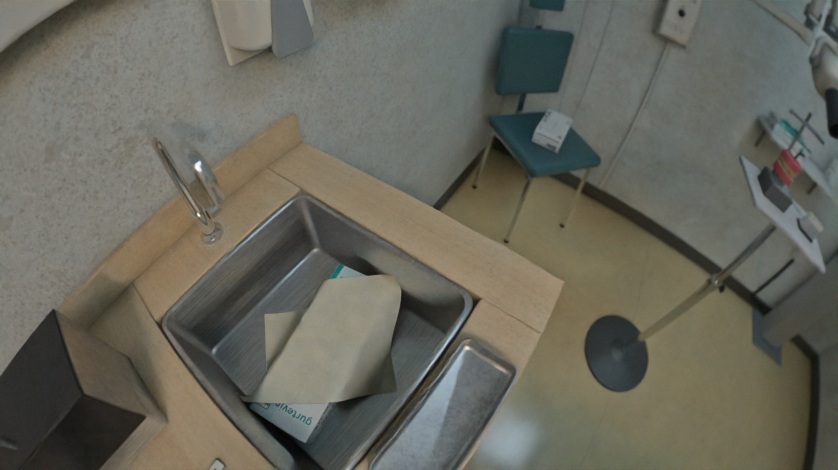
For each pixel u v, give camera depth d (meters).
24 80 0.199
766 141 0.750
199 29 0.370
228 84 0.466
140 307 0.434
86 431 0.209
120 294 0.448
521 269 0.457
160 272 0.475
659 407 0.990
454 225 0.512
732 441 0.763
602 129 1.439
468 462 0.993
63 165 0.297
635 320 1.263
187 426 0.330
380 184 0.573
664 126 1.167
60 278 0.346
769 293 1.032
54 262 0.330
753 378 0.913
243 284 0.548
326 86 0.651
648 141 1.282
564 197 1.758
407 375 0.522
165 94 0.385
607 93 1.293
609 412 1.029
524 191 1.316
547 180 1.847
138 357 0.384
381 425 0.339
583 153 1.242
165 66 0.361
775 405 0.758
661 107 1.123
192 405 0.348
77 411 0.196
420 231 0.507
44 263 0.315
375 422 0.475
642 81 1.119
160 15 0.310
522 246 1.561
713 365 1.036
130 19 0.279
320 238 0.643
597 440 0.968
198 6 0.346
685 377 1.041
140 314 0.427
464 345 0.387
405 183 1.224
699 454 0.795
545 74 1.266
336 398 0.447
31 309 0.308
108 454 0.243
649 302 1.309
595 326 1.259
